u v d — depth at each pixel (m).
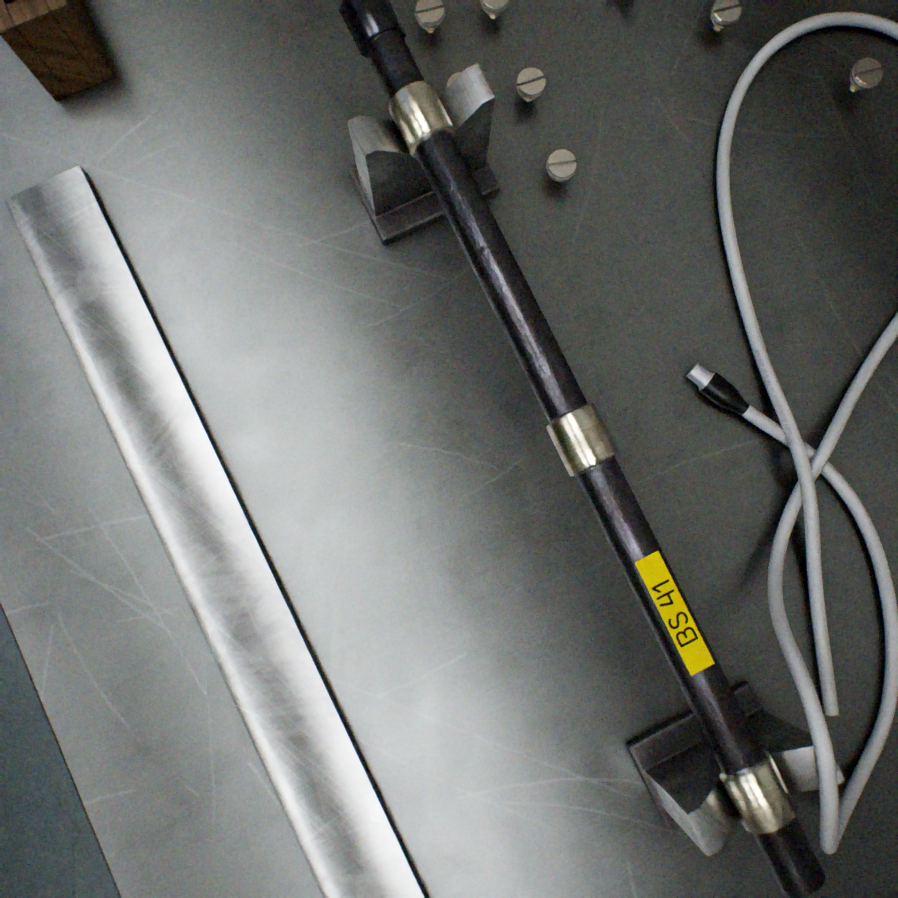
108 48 0.415
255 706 0.368
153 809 0.369
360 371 0.398
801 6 0.431
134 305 0.390
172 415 0.384
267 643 0.372
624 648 0.385
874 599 0.391
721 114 0.421
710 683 0.315
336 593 0.384
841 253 0.414
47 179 0.397
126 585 0.381
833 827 0.310
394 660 0.380
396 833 0.368
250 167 0.409
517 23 0.424
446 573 0.386
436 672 0.380
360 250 0.405
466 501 0.391
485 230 0.336
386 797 0.373
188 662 0.377
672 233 0.412
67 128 0.409
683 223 0.413
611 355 0.403
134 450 0.381
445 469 0.393
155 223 0.404
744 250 0.412
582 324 0.404
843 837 0.377
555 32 0.424
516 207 0.411
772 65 0.426
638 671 0.383
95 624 0.378
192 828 0.368
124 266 0.392
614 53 0.424
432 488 0.391
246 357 0.397
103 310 0.389
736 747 0.313
